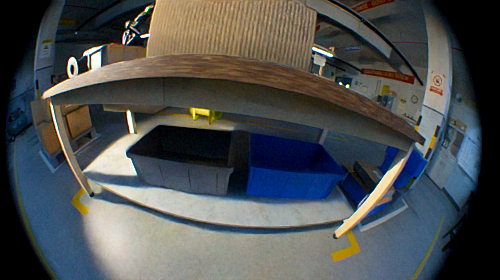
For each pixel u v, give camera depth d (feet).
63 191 1.099
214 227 2.045
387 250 1.142
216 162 2.779
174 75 0.525
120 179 1.744
